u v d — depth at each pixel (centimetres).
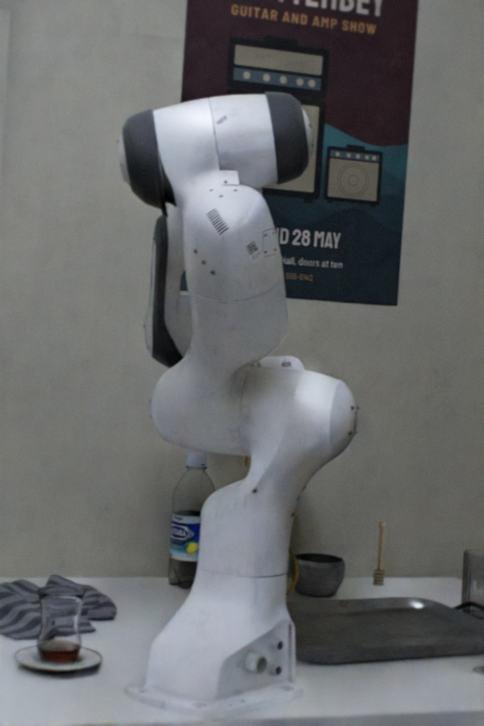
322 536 220.3
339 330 219.0
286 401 145.8
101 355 206.6
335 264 218.0
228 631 144.3
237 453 150.9
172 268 161.6
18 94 200.2
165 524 211.6
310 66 214.5
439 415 225.8
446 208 223.8
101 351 206.6
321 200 216.5
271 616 148.6
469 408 227.5
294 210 215.1
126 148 137.2
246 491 147.2
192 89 208.5
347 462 220.9
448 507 227.4
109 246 206.0
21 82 200.2
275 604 149.6
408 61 219.9
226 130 135.9
